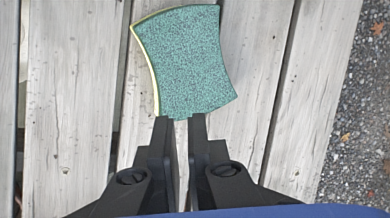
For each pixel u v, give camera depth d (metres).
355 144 1.473
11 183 0.305
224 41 0.329
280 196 0.104
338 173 1.482
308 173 0.400
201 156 0.114
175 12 0.281
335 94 0.383
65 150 0.311
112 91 0.310
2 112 0.288
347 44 0.370
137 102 0.319
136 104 0.320
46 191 0.316
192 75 0.299
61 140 0.308
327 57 0.367
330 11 0.354
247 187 0.099
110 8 0.292
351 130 1.439
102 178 0.328
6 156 0.298
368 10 1.317
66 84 0.297
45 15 0.279
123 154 0.328
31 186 0.311
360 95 1.417
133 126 0.324
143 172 0.113
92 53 0.297
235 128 0.357
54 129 0.304
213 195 0.097
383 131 1.497
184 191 0.358
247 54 0.339
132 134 0.326
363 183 1.544
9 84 0.284
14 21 0.274
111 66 0.304
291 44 0.354
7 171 0.301
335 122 1.415
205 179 0.115
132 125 0.324
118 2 0.292
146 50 0.284
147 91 0.320
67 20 0.285
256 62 0.344
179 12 0.282
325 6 0.351
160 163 0.115
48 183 0.315
